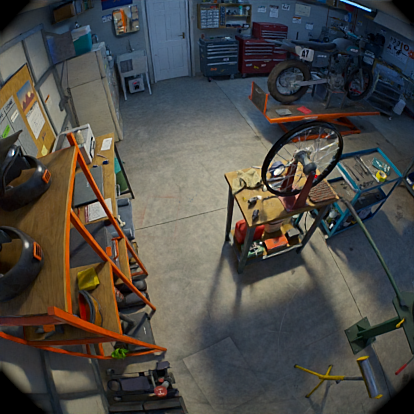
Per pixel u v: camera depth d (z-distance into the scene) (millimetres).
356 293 1971
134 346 1656
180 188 2822
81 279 987
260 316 1922
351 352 1603
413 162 2414
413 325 947
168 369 1626
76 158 930
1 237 547
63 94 2458
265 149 3241
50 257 610
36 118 1437
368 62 4906
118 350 1625
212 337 1816
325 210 1696
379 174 1782
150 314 1937
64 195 760
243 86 4473
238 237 2105
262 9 3797
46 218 698
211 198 2727
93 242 934
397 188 2816
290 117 2894
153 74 4612
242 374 1597
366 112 3168
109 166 1747
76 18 2868
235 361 1675
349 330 1727
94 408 1134
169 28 3833
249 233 1574
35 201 745
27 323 481
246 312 1951
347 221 2247
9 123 1035
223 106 3950
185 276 2172
